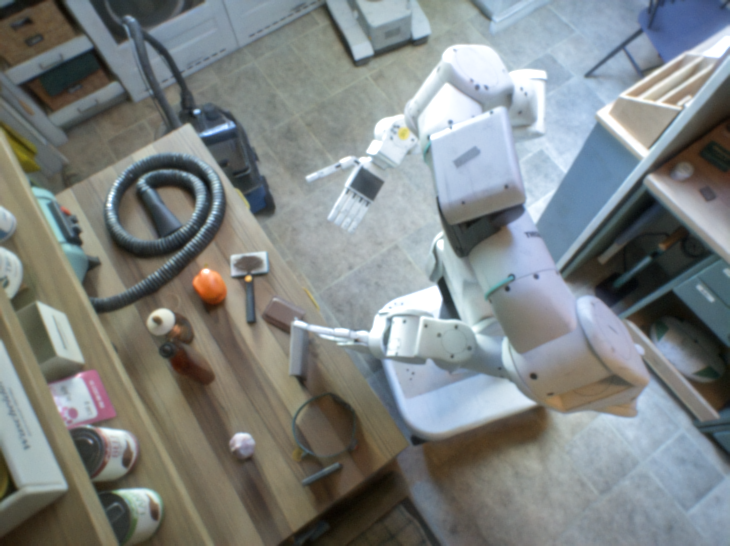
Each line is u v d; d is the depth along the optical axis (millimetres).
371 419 1191
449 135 618
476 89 756
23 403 514
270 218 2404
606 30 2778
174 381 1234
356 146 2541
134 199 1423
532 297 638
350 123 2593
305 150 2540
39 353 855
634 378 642
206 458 1168
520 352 675
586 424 2031
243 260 1326
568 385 655
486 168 581
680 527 1891
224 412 1205
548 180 2444
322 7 2890
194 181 1396
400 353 917
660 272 2259
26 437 484
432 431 1675
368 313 2221
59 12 2145
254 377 1233
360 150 2532
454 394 1716
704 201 1423
